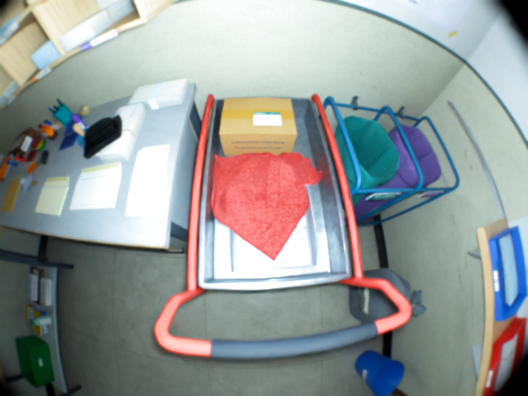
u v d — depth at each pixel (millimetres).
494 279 193
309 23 394
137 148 484
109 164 458
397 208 973
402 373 575
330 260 522
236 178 582
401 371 590
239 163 630
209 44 462
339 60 510
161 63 499
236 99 616
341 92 652
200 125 760
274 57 522
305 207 575
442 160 598
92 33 197
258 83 631
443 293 533
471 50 260
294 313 1021
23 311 631
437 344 460
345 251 431
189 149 740
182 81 539
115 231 388
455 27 224
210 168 549
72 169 464
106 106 583
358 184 491
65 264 982
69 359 718
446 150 548
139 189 429
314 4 332
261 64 550
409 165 592
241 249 536
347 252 430
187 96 568
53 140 534
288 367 872
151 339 920
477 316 304
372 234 1209
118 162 459
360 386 759
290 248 537
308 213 564
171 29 388
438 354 425
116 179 440
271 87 651
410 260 821
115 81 516
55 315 734
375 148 741
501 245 219
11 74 151
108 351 833
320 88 644
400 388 553
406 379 547
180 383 800
